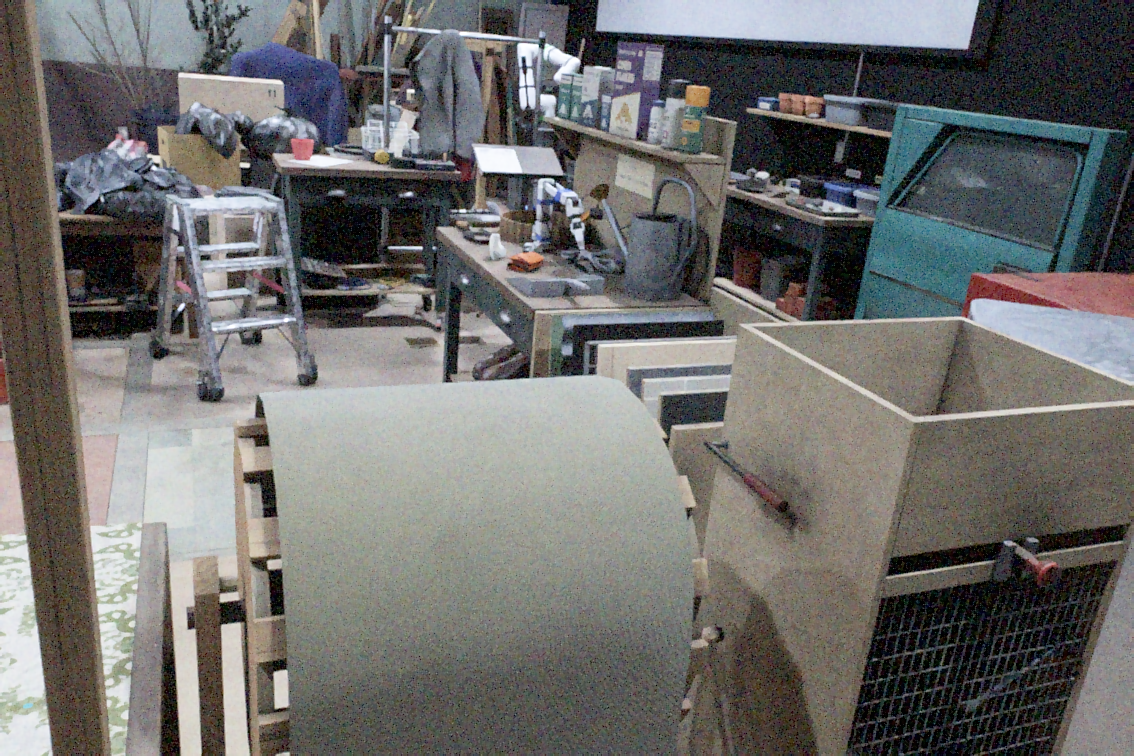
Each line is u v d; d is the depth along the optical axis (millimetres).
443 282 4915
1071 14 4023
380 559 1021
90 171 4258
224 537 2844
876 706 1931
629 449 1186
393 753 1058
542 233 3274
